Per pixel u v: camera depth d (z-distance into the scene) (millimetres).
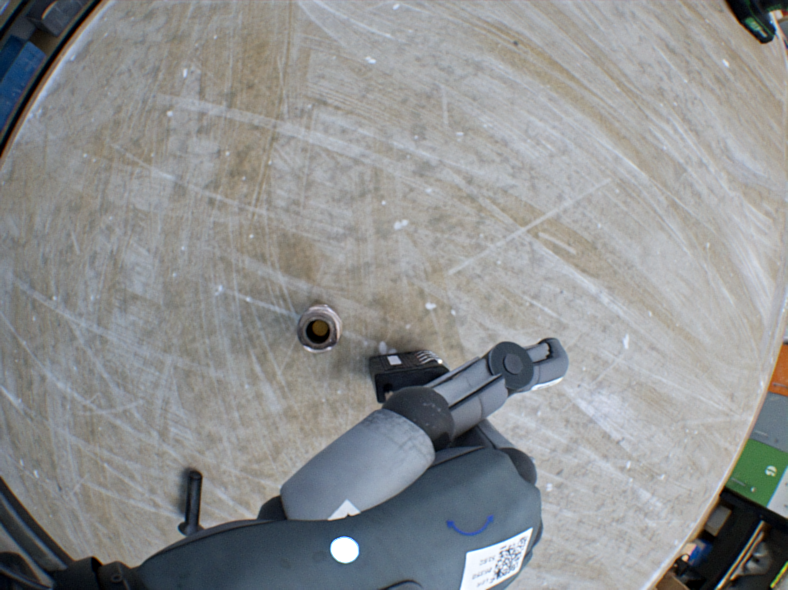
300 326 190
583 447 280
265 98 230
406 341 253
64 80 197
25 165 196
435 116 248
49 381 212
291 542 62
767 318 322
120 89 210
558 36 259
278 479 245
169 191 224
